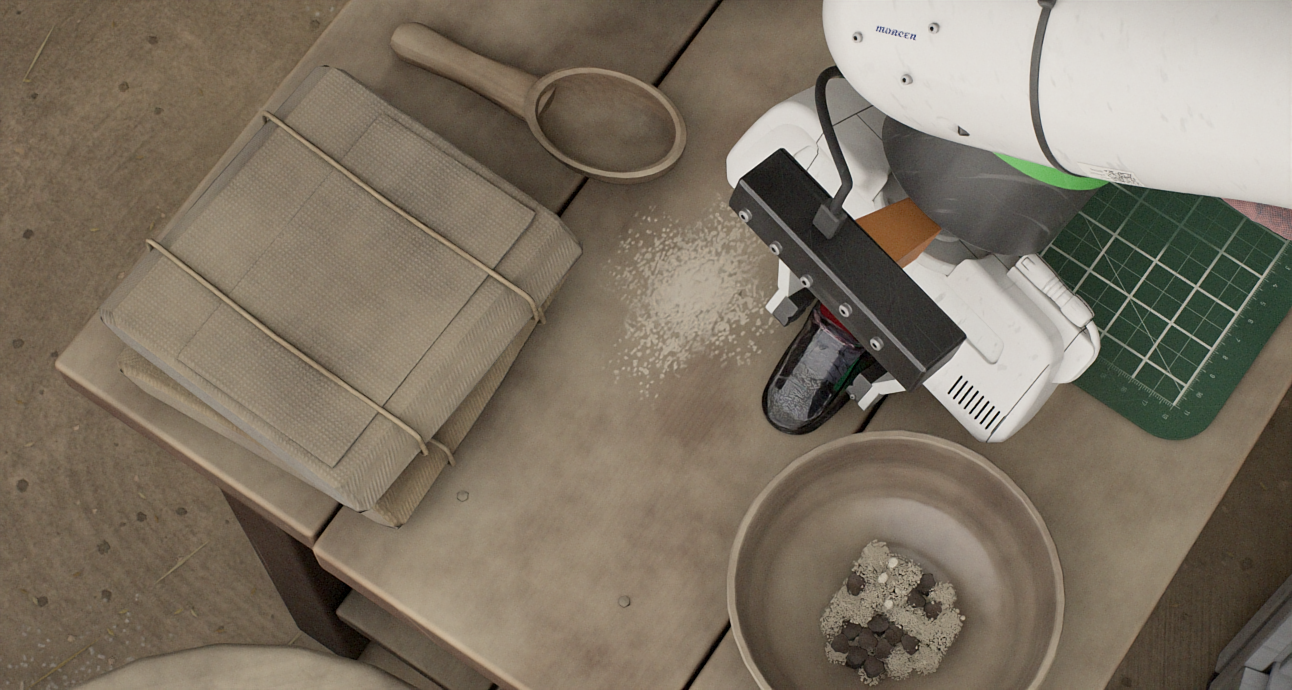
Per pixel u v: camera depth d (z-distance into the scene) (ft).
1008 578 3.866
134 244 6.347
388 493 3.918
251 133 4.277
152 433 4.086
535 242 3.952
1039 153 3.019
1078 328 3.745
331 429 3.825
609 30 4.348
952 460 3.840
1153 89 2.832
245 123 6.475
